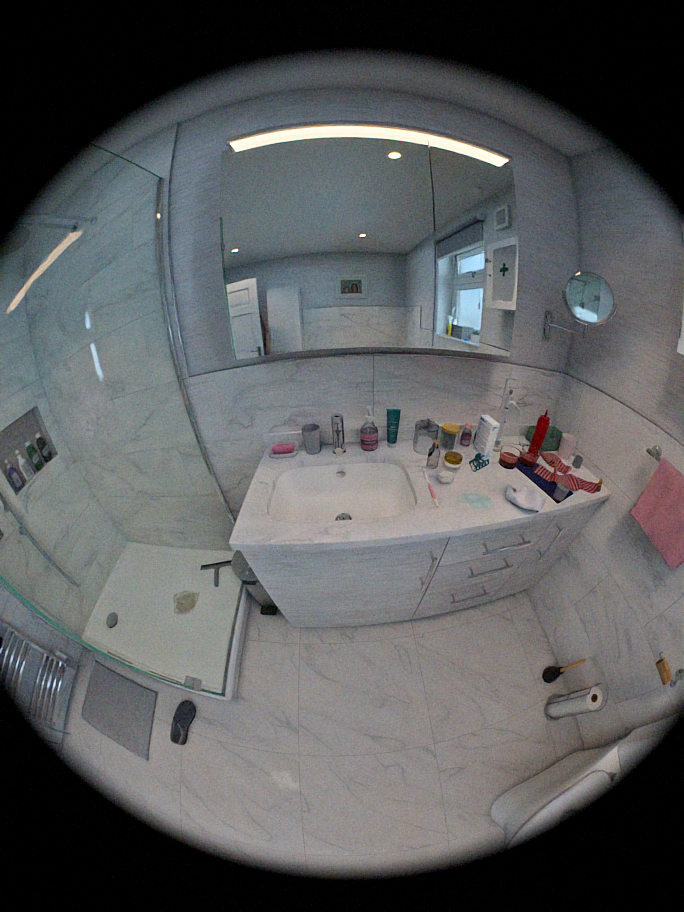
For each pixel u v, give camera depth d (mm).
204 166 292
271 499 737
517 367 818
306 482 922
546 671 671
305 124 192
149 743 341
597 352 606
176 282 554
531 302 661
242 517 637
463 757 447
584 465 773
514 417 955
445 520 609
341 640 1032
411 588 801
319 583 728
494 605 1102
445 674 831
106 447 409
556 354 782
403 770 445
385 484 935
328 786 386
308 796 332
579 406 771
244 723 615
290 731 617
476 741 501
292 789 356
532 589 1078
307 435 845
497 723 549
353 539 575
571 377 788
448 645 959
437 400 898
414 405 906
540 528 680
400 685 815
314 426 892
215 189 371
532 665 746
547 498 639
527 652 817
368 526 608
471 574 736
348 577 713
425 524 603
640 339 374
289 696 769
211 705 655
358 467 908
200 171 302
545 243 496
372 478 933
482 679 767
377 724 657
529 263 565
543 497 645
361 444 902
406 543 626
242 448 962
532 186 341
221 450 958
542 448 863
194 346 707
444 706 692
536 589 1043
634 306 345
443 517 619
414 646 981
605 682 359
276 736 586
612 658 391
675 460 307
